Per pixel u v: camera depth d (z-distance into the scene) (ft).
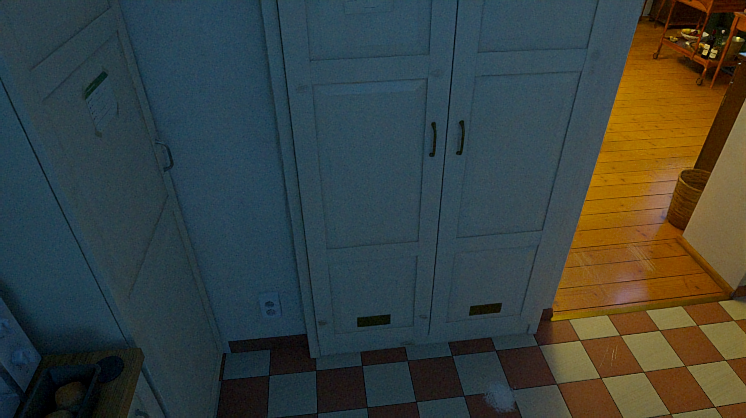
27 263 3.268
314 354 7.006
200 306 5.858
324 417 6.310
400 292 6.358
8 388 3.172
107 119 3.689
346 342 6.825
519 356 7.051
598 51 4.679
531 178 5.510
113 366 3.555
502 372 6.836
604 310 7.729
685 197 9.015
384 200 5.440
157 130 4.961
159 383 4.305
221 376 6.818
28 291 3.416
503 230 5.944
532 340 7.280
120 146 3.903
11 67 2.536
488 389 6.620
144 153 4.422
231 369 6.912
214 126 5.015
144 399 3.904
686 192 8.941
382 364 6.969
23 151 2.787
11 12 2.576
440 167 5.263
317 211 5.410
